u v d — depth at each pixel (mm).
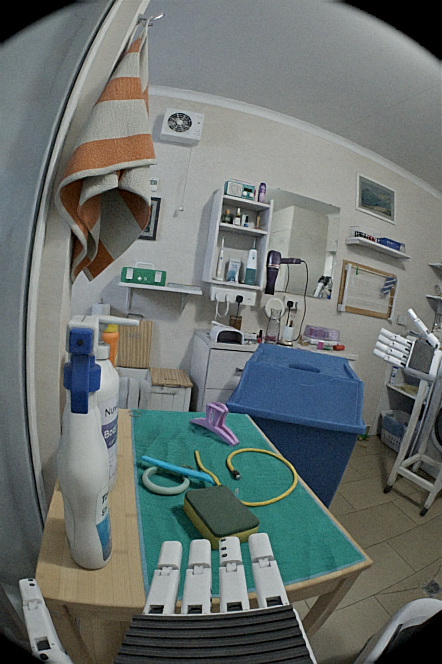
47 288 553
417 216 2377
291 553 338
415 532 1288
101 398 380
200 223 1994
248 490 481
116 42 460
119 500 411
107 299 1957
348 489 1792
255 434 694
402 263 2415
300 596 304
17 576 643
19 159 477
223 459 573
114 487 439
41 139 479
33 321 538
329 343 2116
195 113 1726
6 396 561
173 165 1877
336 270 2273
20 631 478
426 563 1020
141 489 446
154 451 566
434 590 817
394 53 851
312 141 2036
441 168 1873
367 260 2323
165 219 1940
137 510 396
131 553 313
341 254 2259
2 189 482
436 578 891
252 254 1931
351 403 1052
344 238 2240
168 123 1792
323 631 750
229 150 1931
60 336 581
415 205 2352
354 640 671
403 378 2631
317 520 408
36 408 584
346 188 2168
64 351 635
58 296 561
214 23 976
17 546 626
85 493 250
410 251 2417
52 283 554
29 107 452
